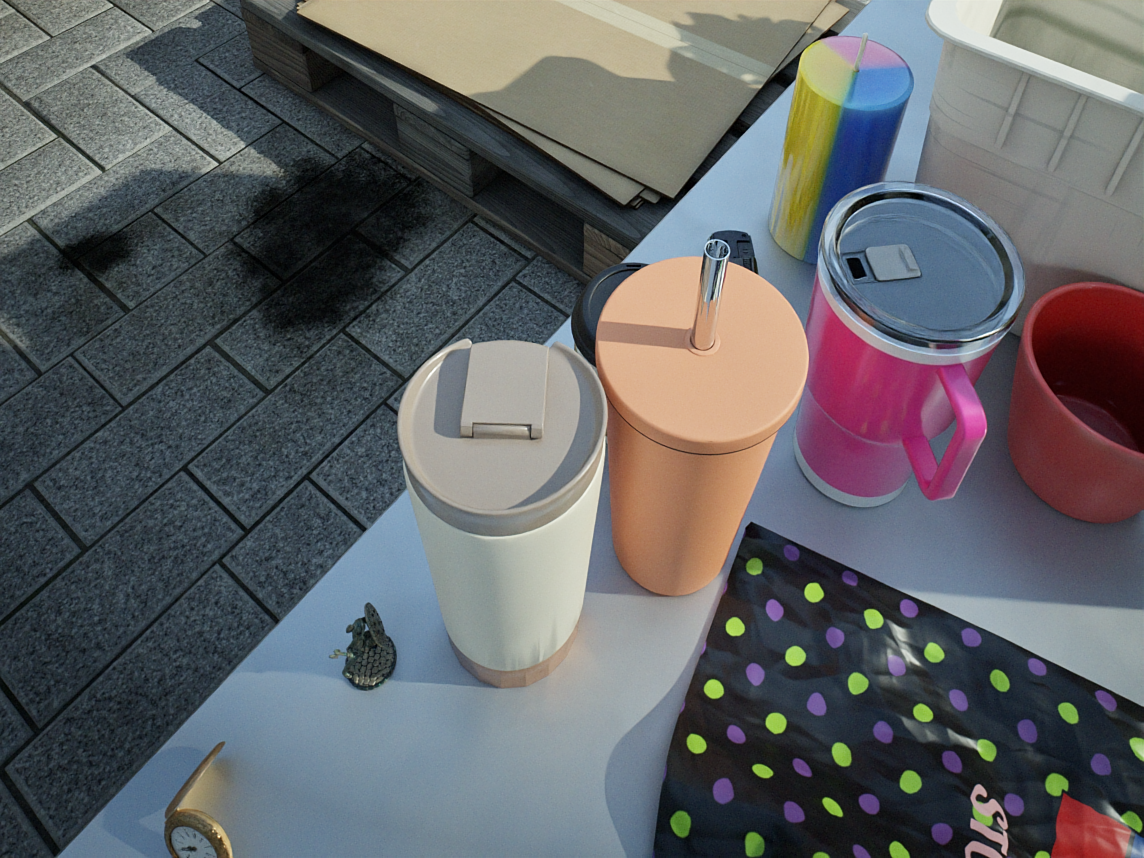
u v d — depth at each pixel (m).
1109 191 0.529
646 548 0.480
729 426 0.395
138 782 0.443
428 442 0.382
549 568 0.396
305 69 1.479
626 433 0.423
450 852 0.429
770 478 0.564
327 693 0.473
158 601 0.970
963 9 0.567
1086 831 0.439
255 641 0.947
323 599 0.505
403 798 0.443
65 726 0.887
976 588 0.523
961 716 0.474
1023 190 0.569
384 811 0.439
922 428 0.485
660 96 1.326
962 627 0.505
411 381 0.396
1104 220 0.549
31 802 0.845
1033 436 0.536
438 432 0.385
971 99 0.552
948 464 0.444
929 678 0.486
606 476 0.561
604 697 0.477
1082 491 0.527
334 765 0.451
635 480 0.442
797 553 0.529
